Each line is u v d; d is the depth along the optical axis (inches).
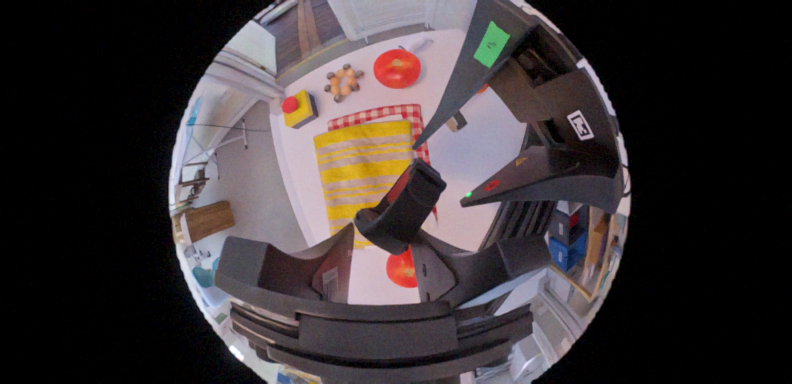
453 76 2.81
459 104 3.19
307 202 16.28
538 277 16.48
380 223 4.30
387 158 14.46
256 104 48.74
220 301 30.18
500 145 14.83
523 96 3.13
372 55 14.11
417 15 37.68
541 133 3.93
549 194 2.87
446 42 13.53
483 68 2.26
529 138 12.82
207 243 60.69
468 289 2.02
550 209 13.77
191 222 27.88
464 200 5.21
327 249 3.24
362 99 14.82
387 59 11.48
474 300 1.99
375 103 14.84
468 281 2.04
